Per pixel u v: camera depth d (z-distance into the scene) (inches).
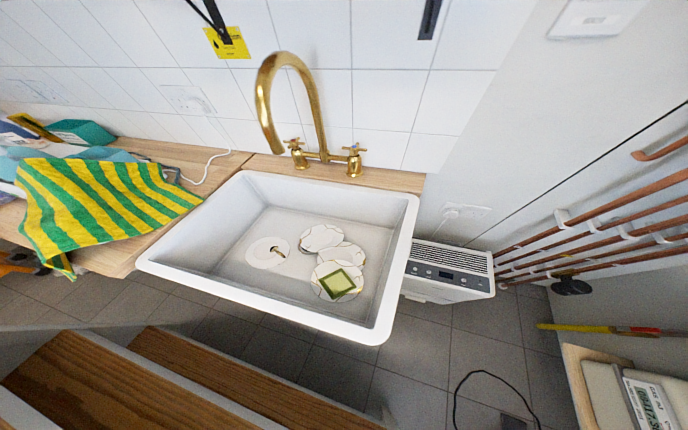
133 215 20.21
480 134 17.97
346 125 20.63
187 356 33.11
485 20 11.58
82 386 21.99
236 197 26.52
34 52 23.22
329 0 12.59
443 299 37.43
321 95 18.44
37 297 51.51
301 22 13.97
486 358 37.81
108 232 17.74
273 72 11.36
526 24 11.47
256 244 28.49
